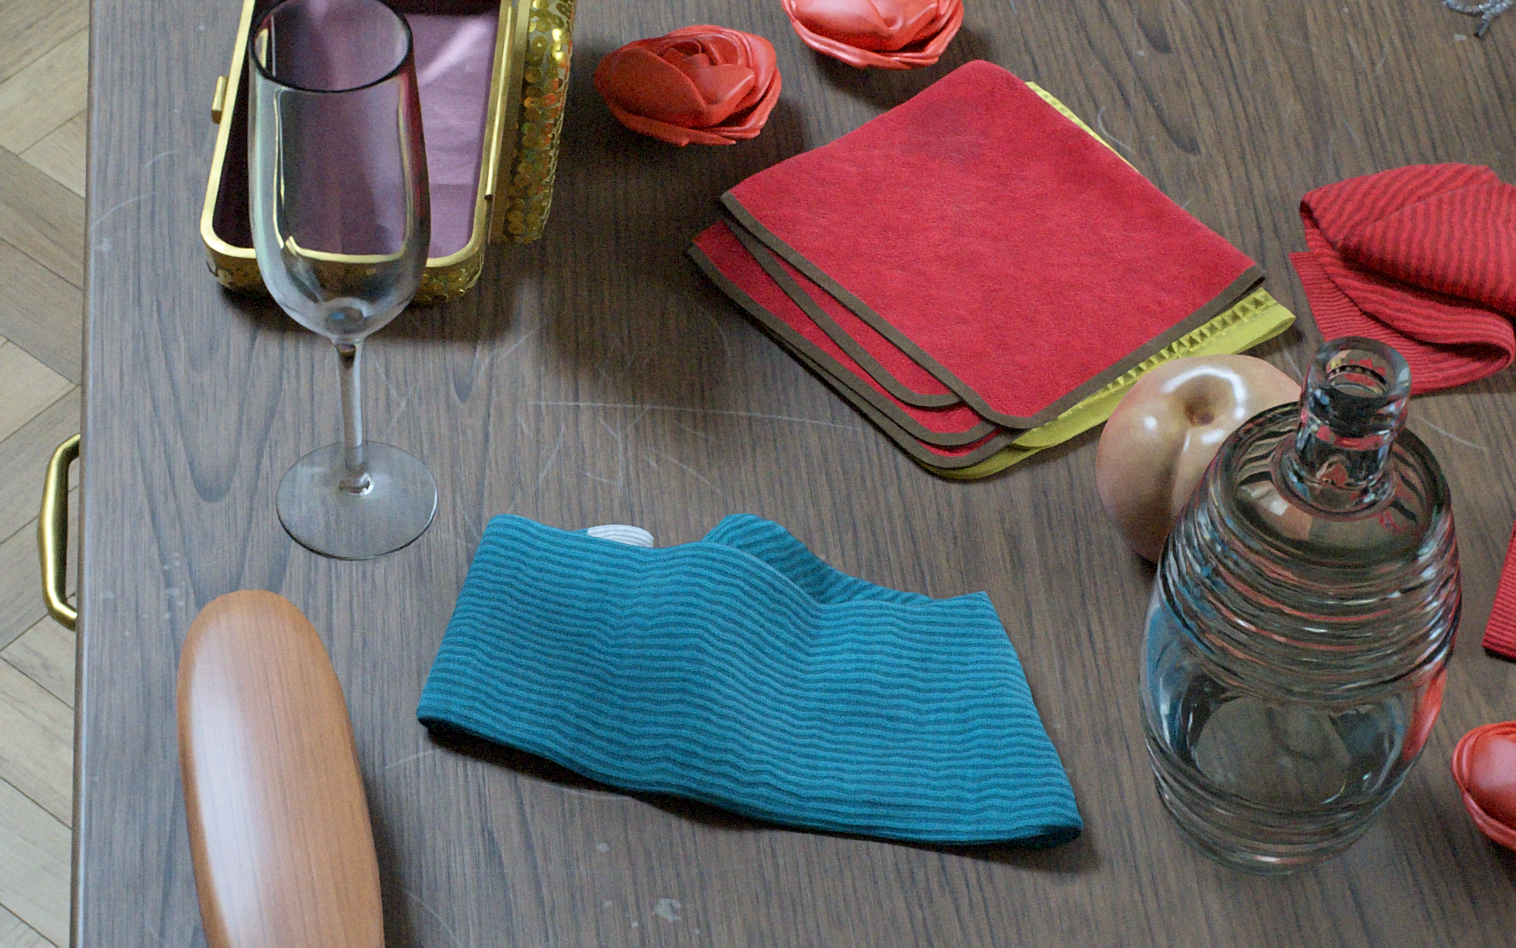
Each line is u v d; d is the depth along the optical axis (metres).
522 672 1.257
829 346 1.378
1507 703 1.284
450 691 1.250
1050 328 1.378
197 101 1.472
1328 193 1.429
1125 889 1.222
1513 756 1.228
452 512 1.326
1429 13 1.541
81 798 1.230
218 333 1.383
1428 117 1.496
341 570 1.304
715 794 1.229
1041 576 1.316
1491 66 1.520
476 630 1.268
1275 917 1.216
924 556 1.320
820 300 1.389
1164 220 1.419
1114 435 1.287
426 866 1.216
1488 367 1.388
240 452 1.342
